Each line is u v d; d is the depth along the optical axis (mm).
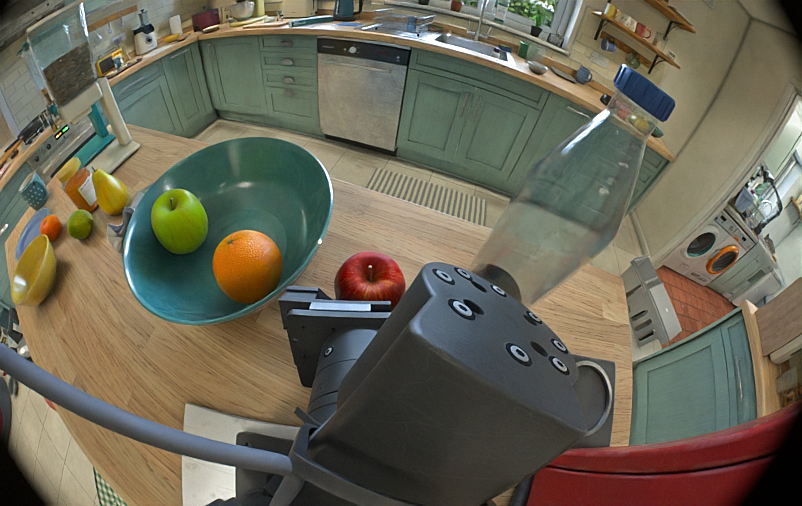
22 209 450
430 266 80
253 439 174
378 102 1564
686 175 1260
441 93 1414
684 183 1281
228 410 200
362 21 1487
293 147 326
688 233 1182
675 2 602
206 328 251
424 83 1391
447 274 81
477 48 1471
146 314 238
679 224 1297
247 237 228
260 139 331
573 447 182
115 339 202
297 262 295
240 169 347
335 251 345
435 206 1679
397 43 1214
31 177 236
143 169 398
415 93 1457
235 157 336
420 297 65
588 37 1172
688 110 1079
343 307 167
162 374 200
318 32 1256
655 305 1080
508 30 1365
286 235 336
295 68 1520
